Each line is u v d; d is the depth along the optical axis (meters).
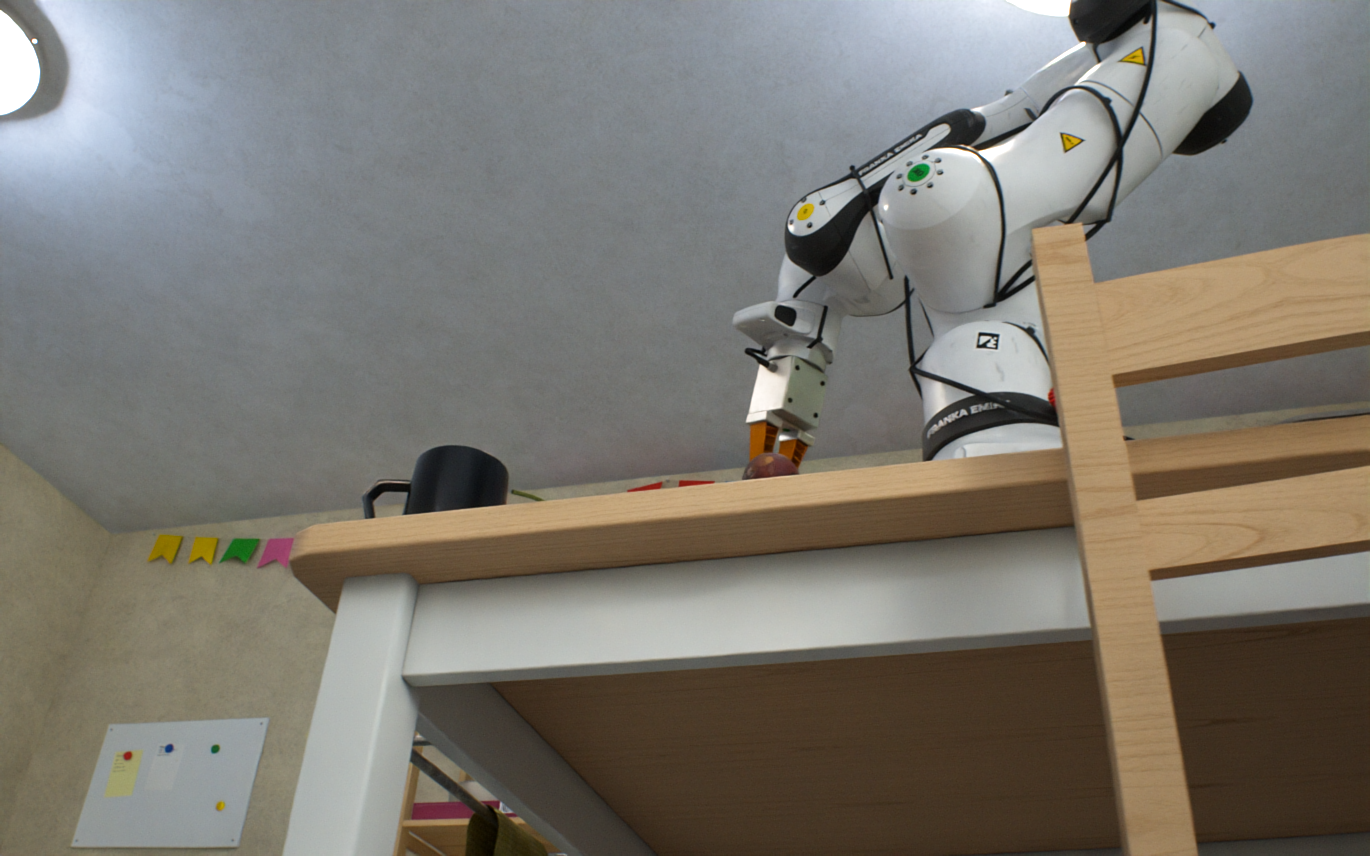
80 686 3.695
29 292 2.996
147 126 2.522
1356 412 0.710
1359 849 1.271
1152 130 1.015
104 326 3.105
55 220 2.771
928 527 0.756
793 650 0.745
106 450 3.617
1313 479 0.620
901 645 0.733
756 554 0.793
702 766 1.148
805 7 2.233
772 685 0.976
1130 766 0.574
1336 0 2.156
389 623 0.811
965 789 1.181
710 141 2.520
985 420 0.889
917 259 0.995
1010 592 0.731
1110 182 1.017
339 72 2.393
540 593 0.816
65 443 3.592
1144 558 0.624
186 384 3.313
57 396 3.383
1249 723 1.018
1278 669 0.922
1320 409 3.200
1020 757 1.100
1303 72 2.298
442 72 2.388
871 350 3.086
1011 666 0.930
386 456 3.587
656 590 0.795
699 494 0.765
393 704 0.789
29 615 3.641
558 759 1.129
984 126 1.227
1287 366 3.071
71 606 3.830
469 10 2.262
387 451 3.564
